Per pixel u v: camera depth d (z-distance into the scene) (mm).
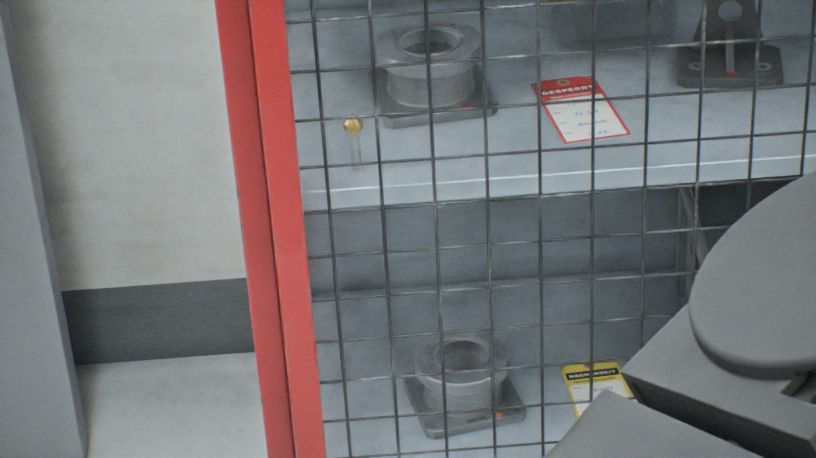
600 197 2250
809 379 329
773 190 2179
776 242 357
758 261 355
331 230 1690
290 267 1696
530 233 2272
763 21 2002
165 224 2249
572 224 2269
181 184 2220
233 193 2232
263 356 1786
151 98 2154
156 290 2300
